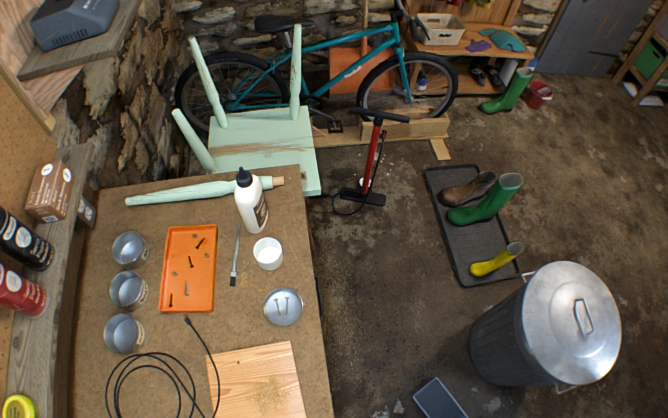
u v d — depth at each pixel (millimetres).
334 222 1858
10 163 530
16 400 406
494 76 2375
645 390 1370
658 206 1981
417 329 1585
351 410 1403
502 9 2049
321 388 653
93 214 784
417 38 1229
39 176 584
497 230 1850
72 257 731
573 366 934
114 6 611
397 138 2106
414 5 1985
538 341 987
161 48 1635
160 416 607
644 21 2103
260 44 2219
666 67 2053
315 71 2475
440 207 1914
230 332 703
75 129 869
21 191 562
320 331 710
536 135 2241
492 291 1679
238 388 634
